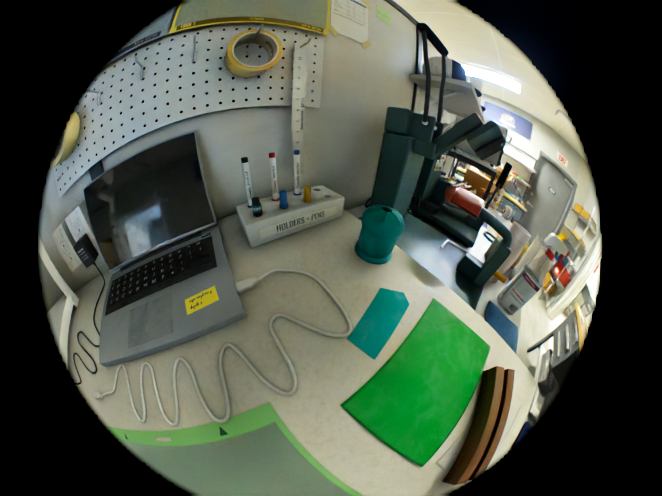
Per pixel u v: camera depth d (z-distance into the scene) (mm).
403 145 317
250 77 182
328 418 102
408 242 416
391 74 327
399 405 105
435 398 102
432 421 80
